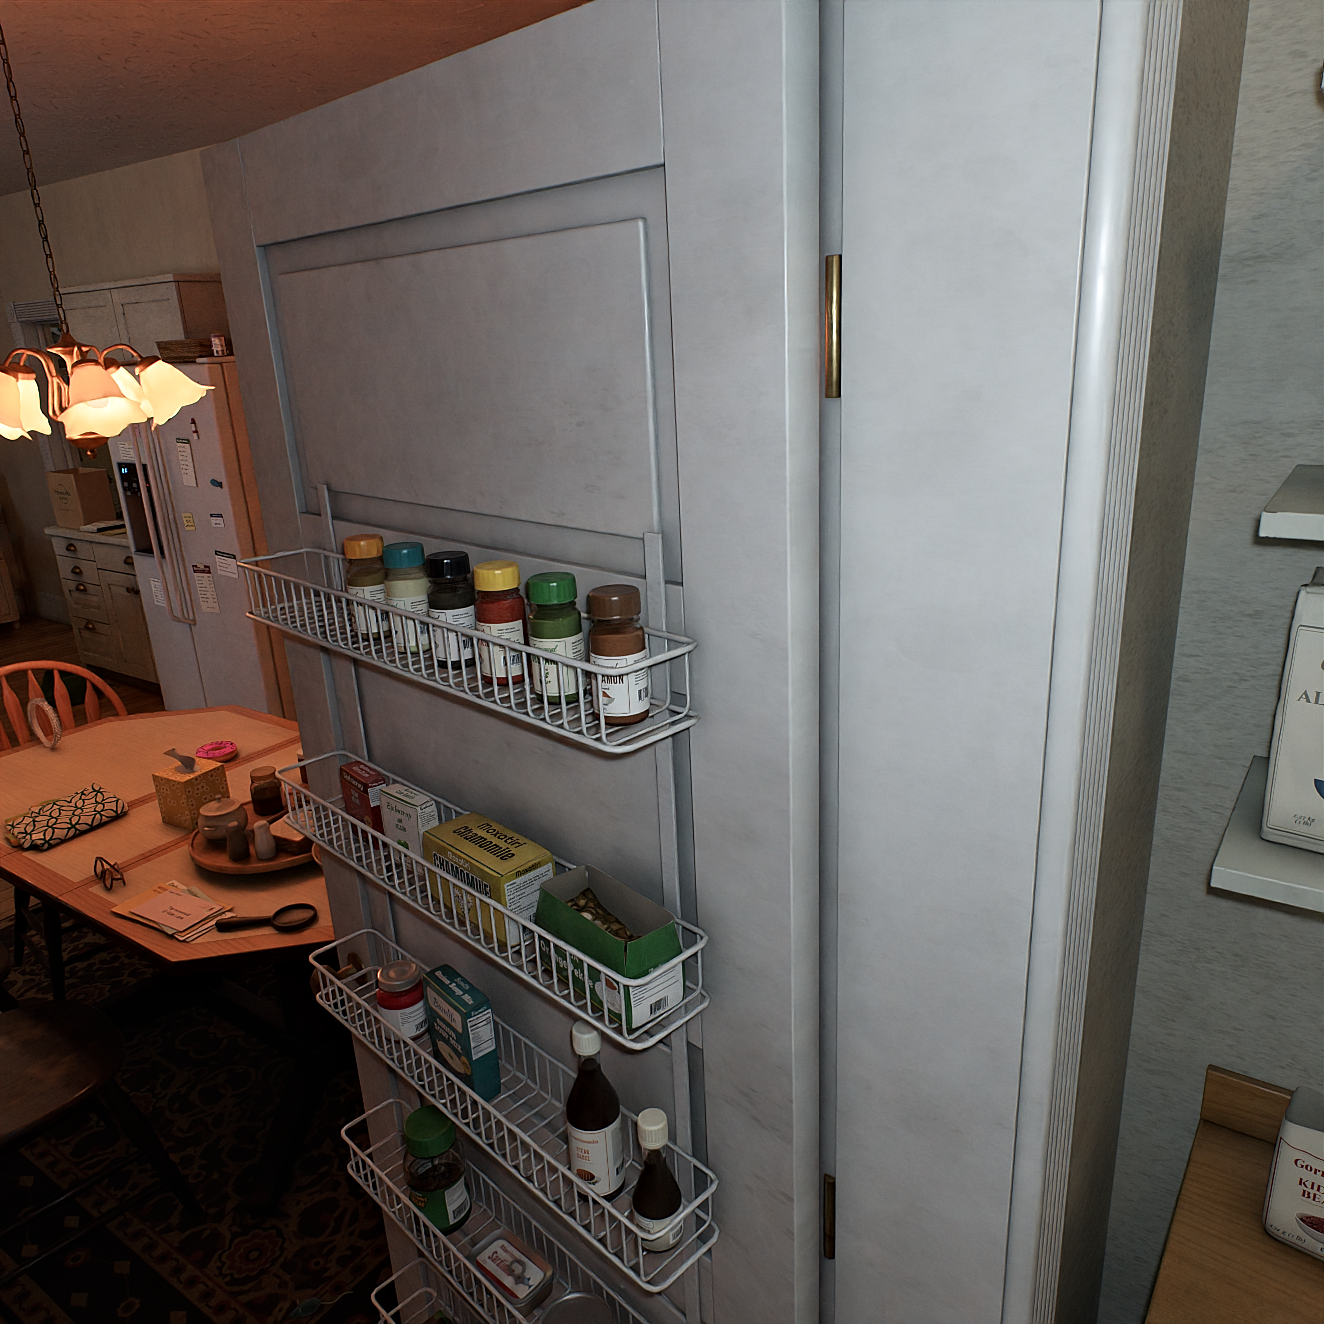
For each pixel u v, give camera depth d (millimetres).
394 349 992
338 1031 2540
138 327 5159
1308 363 944
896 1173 852
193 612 4668
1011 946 729
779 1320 941
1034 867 702
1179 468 944
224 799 2248
